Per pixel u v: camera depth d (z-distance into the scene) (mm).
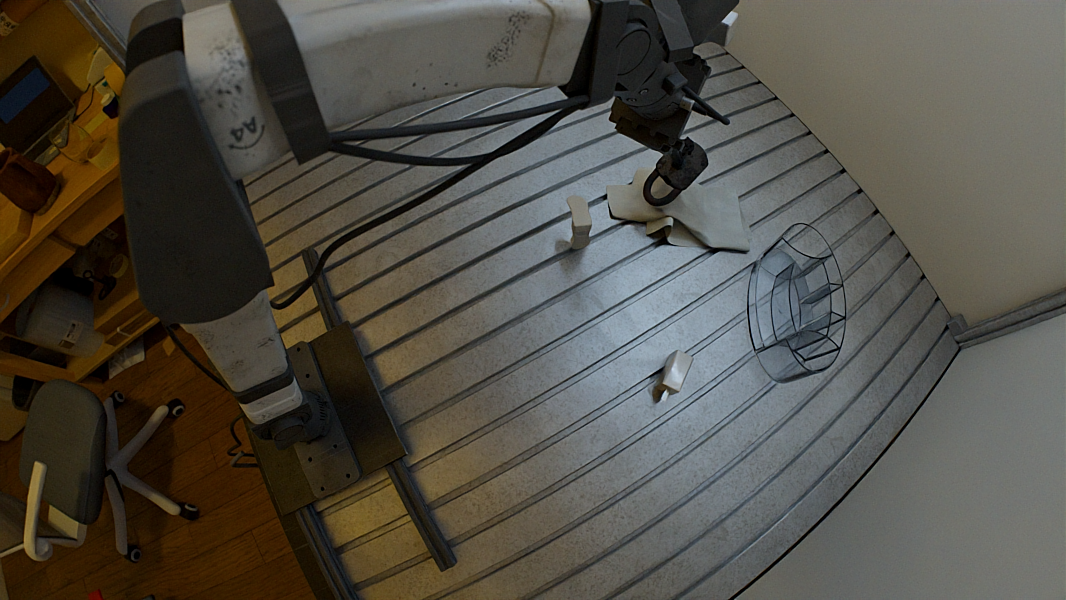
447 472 473
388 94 159
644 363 523
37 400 793
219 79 99
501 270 565
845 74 547
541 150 639
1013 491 220
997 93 327
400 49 143
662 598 419
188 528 1071
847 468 469
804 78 630
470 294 553
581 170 626
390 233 587
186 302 147
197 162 105
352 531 443
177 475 1134
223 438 1195
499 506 461
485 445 486
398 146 644
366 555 433
